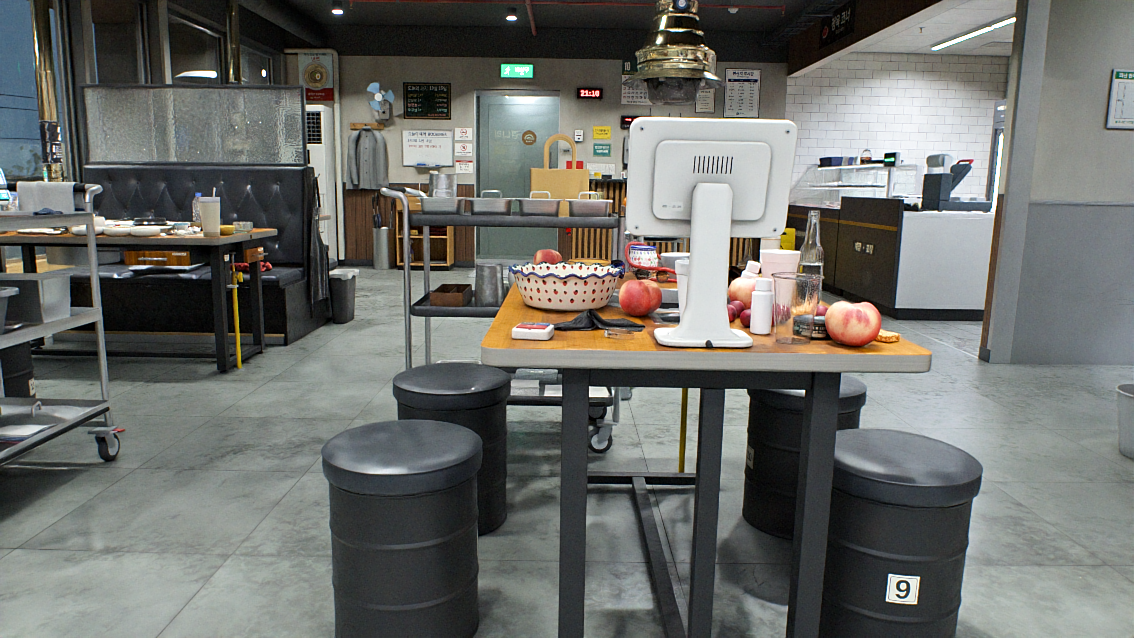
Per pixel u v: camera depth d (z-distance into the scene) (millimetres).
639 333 1441
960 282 5826
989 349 4456
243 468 2629
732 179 1308
